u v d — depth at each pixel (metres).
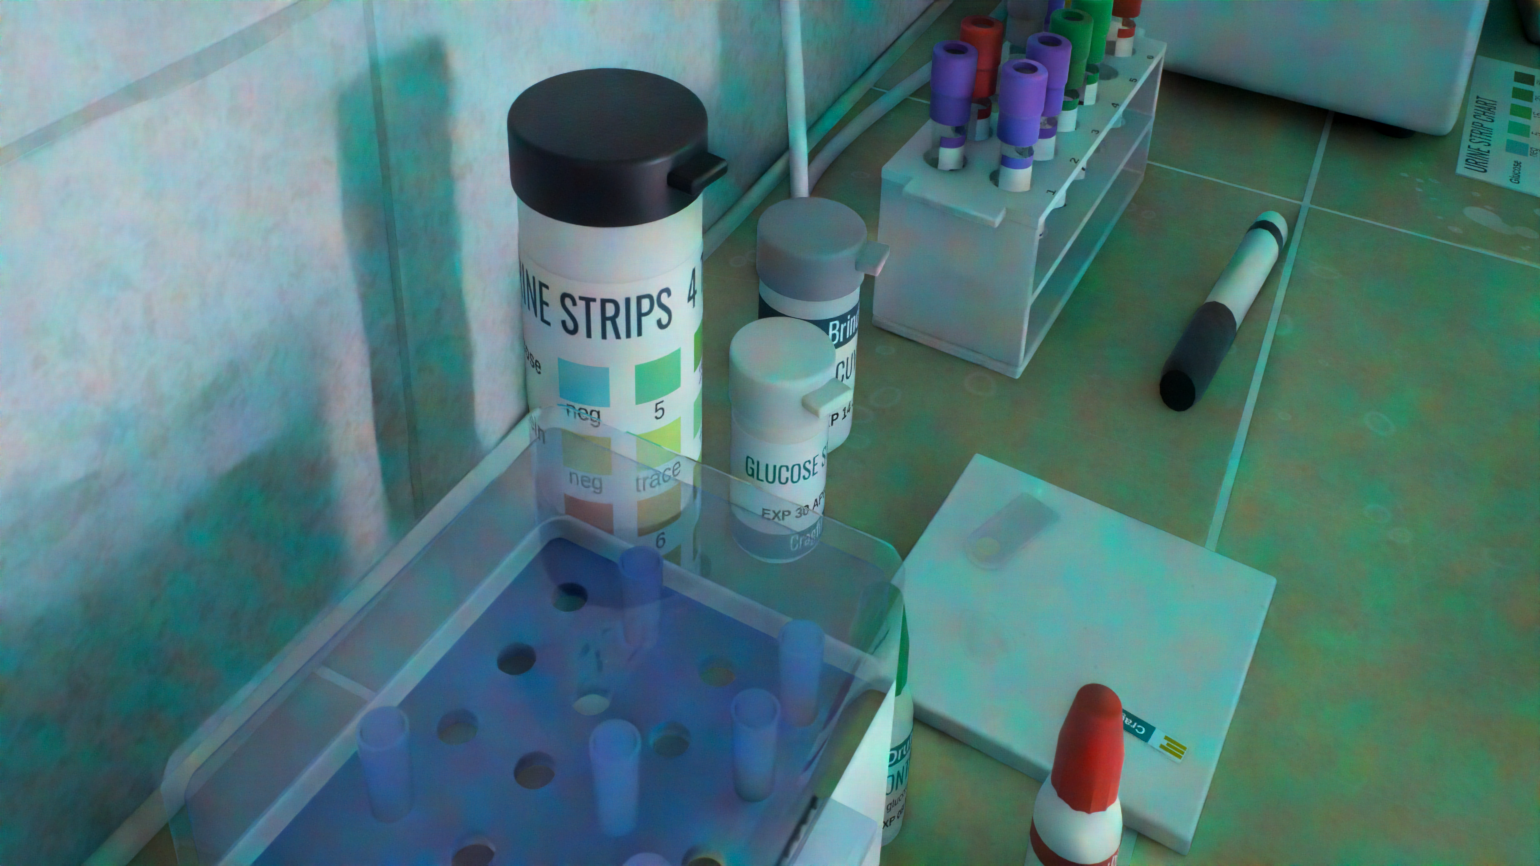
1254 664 0.382
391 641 0.373
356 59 0.339
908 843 0.330
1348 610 0.401
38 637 0.288
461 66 0.379
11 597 0.279
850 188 0.589
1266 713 0.368
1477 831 0.341
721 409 0.461
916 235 0.481
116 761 0.316
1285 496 0.440
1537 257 0.571
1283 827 0.339
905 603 0.384
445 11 0.367
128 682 0.314
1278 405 0.479
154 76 0.285
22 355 0.269
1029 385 0.481
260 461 0.339
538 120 0.307
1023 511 0.418
